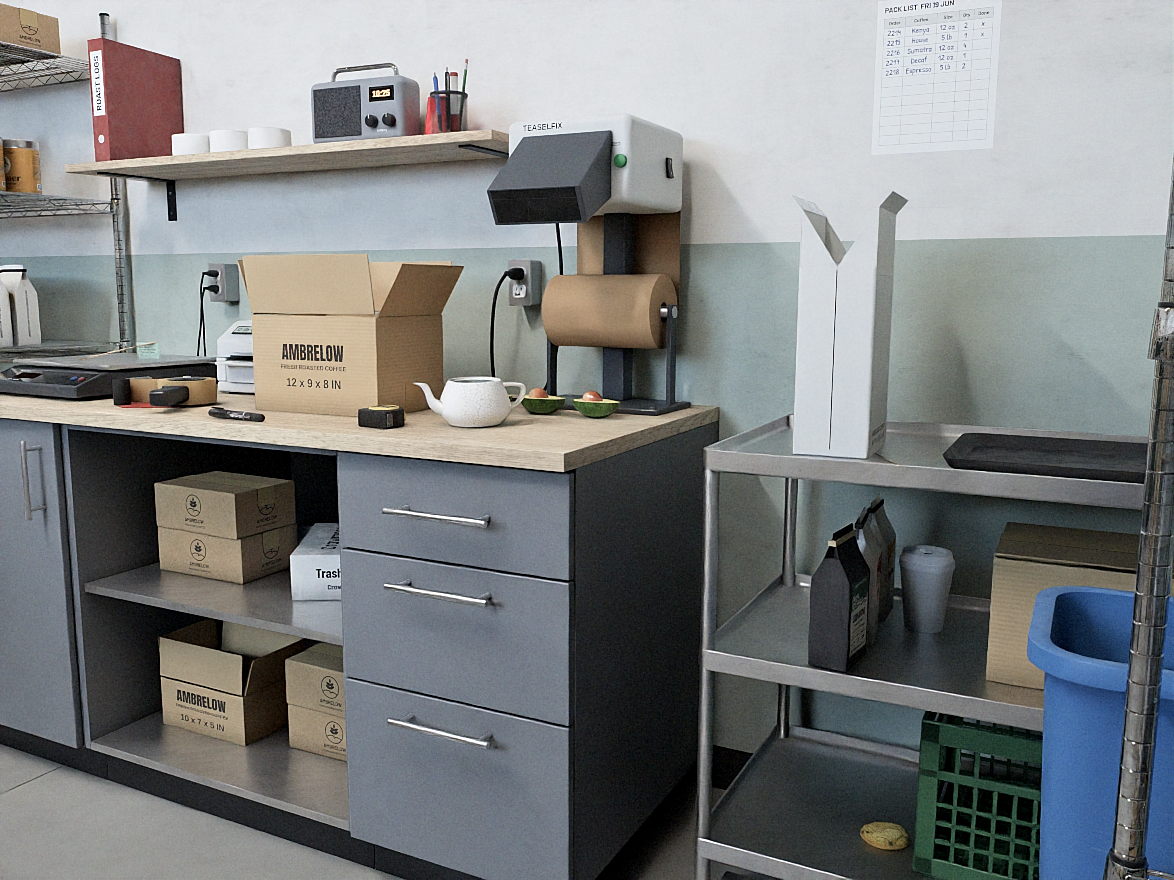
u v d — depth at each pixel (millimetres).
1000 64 1793
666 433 1865
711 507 1543
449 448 1603
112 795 2200
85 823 2085
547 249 2262
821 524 2054
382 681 1759
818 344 1586
